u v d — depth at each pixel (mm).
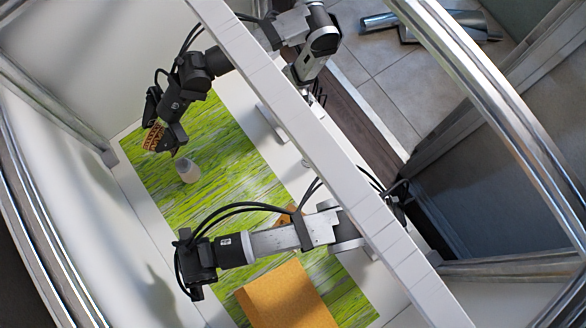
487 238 1473
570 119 791
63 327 383
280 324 875
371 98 1957
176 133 829
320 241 662
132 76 954
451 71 499
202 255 648
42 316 554
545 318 416
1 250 551
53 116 802
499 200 1257
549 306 423
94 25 723
